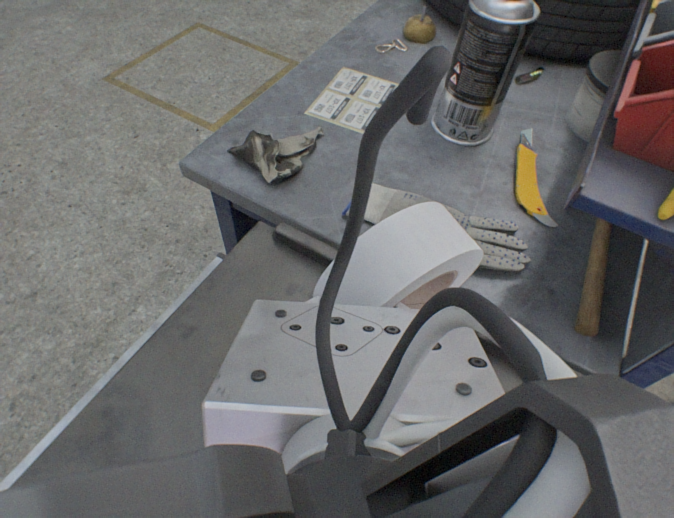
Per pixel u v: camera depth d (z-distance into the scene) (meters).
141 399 0.360
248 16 2.495
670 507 0.051
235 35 2.367
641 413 0.055
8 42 2.187
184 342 0.391
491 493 0.066
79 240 1.516
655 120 0.374
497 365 0.398
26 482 0.320
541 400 0.058
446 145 0.706
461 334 0.209
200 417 0.355
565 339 0.514
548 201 0.646
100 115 1.909
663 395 1.325
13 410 1.178
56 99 1.952
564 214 0.633
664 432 0.055
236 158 0.656
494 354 0.405
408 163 0.675
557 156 0.708
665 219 0.360
